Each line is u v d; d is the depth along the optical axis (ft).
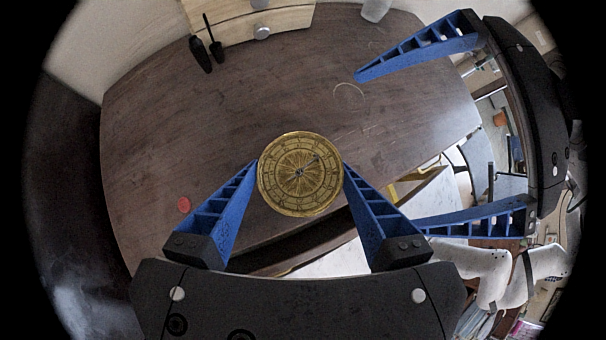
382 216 0.276
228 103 0.830
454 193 1.639
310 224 1.307
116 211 0.663
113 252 0.647
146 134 0.743
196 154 0.784
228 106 0.828
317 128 0.881
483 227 0.235
